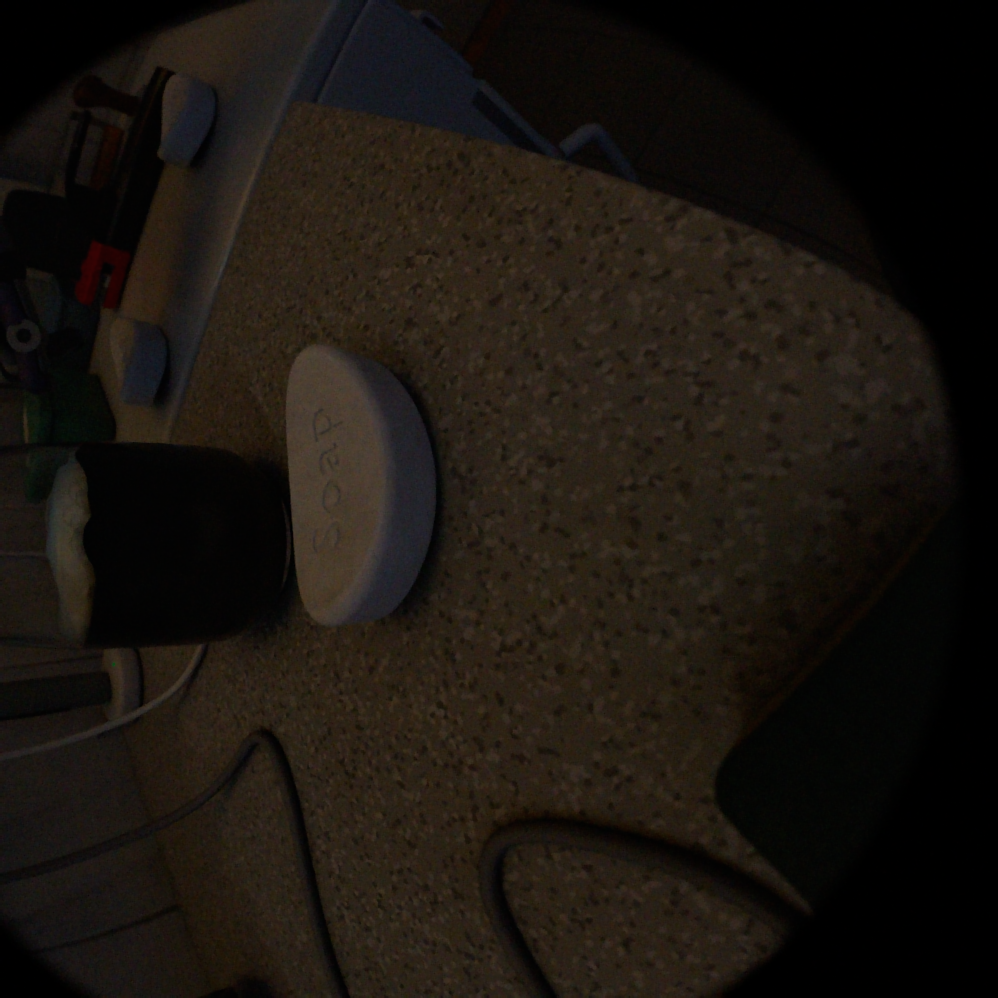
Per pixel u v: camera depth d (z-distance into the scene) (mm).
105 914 313
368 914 184
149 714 368
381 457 144
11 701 327
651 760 112
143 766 384
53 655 454
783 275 93
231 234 305
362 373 151
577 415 127
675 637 109
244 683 255
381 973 178
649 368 114
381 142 184
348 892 193
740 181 782
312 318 215
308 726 213
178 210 379
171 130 317
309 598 156
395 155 178
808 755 65
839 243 675
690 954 101
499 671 143
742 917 94
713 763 102
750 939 91
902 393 78
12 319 239
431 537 163
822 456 89
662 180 884
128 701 370
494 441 146
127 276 481
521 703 138
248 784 253
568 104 1020
